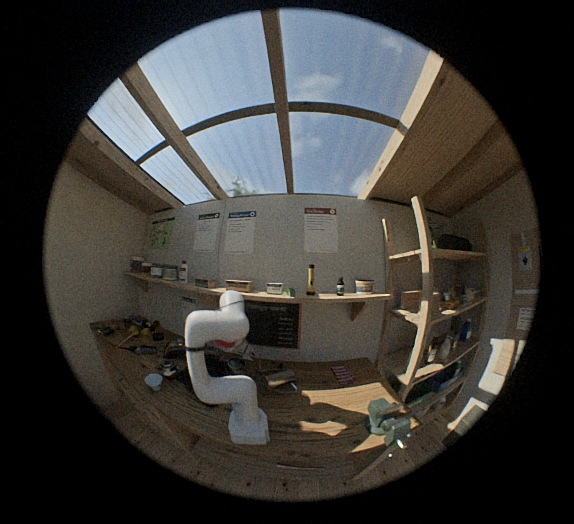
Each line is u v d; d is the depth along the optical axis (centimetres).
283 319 75.5
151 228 93.5
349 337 72.1
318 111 37.3
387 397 30.5
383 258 77.6
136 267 74.1
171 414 15.1
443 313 40.0
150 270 77.6
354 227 81.5
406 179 64.2
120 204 59.4
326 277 78.4
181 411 18.8
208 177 70.8
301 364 68.1
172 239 89.1
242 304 36.7
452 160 33.4
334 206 84.2
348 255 79.3
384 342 65.5
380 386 39.0
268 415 29.2
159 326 77.9
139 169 47.6
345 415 27.2
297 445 15.8
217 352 61.2
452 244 50.1
